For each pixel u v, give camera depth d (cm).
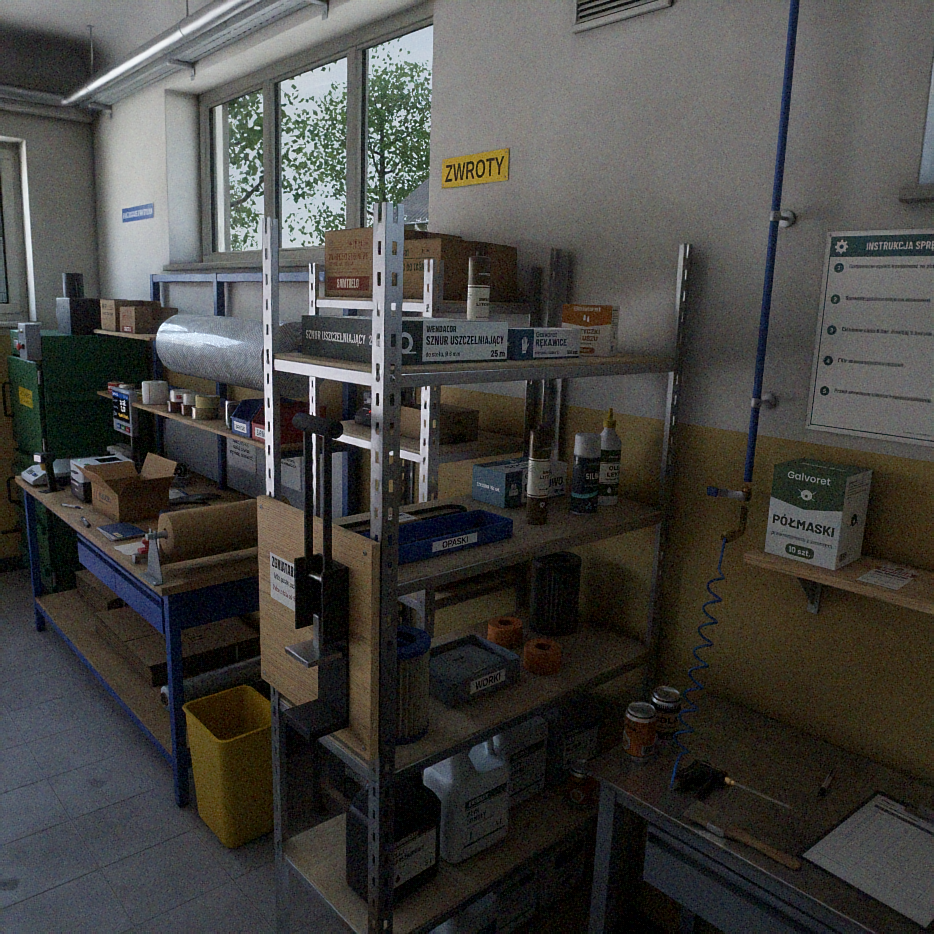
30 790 280.2
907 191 147.2
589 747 214.1
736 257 178.2
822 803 150.2
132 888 235.6
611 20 193.8
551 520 182.9
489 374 146.7
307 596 147.0
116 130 457.0
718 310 183.0
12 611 437.3
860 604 165.7
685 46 181.5
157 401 373.0
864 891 126.4
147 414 456.1
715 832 140.3
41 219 477.9
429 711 169.2
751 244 175.1
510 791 197.4
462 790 175.3
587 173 206.8
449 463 262.2
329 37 314.9
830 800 151.2
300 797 283.4
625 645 205.6
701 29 178.0
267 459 164.0
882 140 152.2
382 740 143.9
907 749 161.3
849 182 157.9
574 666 192.7
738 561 186.3
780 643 180.4
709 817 143.2
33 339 408.4
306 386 288.4
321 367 144.8
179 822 266.9
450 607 270.3
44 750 305.5
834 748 169.8
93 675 368.0
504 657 187.8
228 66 358.5
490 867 178.2
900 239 151.7
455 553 156.5
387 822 148.4
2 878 236.7
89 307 426.3
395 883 164.4
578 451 185.9
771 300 173.1
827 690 173.1
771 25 165.8
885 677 163.3
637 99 192.8
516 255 221.5
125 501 321.6
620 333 204.7
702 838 140.3
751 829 142.1
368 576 136.2
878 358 157.3
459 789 175.2
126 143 447.2
